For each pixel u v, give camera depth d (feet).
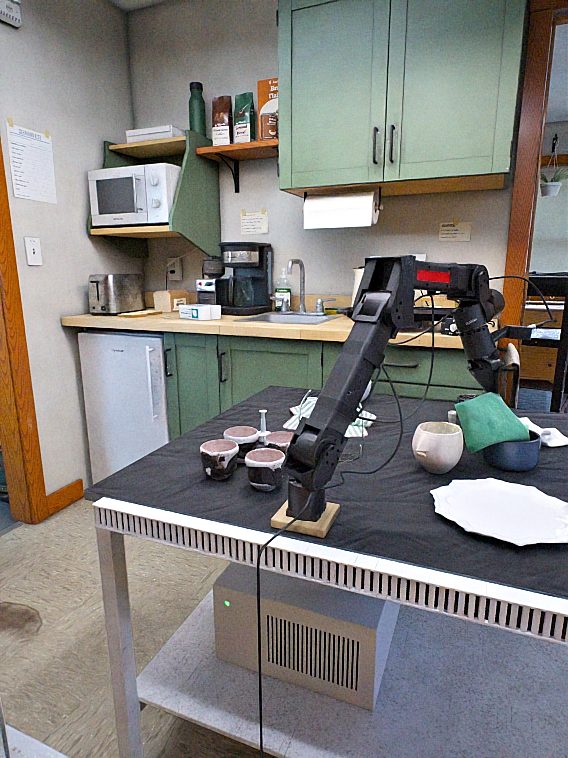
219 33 7.450
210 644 3.886
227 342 6.300
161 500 2.839
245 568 3.783
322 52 5.765
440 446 3.036
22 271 6.657
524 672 3.602
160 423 7.085
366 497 2.861
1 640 4.943
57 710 4.159
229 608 3.588
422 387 5.410
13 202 6.446
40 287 6.943
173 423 6.946
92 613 5.321
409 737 3.112
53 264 7.112
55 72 6.863
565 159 14.349
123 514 2.742
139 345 6.935
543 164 14.593
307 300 7.726
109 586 3.113
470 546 2.357
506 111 5.137
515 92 5.070
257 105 7.450
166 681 3.542
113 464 7.650
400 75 5.466
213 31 7.481
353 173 5.898
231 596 3.556
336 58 5.717
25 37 6.400
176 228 7.019
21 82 6.403
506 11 4.955
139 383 7.085
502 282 6.611
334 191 6.495
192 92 7.464
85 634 5.017
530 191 6.211
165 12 7.728
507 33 4.991
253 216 7.859
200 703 3.362
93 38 7.425
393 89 5.525
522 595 2.021
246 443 3.278
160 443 7.167
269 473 2.862
